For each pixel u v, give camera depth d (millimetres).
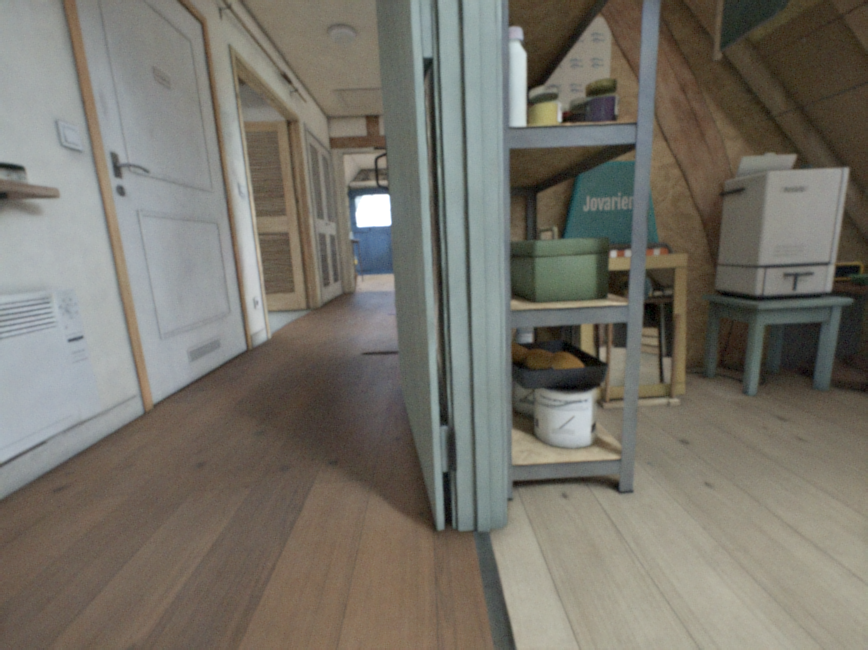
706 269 1863
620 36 1658
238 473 1199
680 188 1788
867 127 1510
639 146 861
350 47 3666
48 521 1017
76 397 1306
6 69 1207
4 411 1080
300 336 3099
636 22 1650
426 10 716
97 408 1382
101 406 1492
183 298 2034
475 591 754
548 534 891
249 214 2869
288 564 840
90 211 1488
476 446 864
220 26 2577
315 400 1756
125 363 1622
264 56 3316
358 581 789
